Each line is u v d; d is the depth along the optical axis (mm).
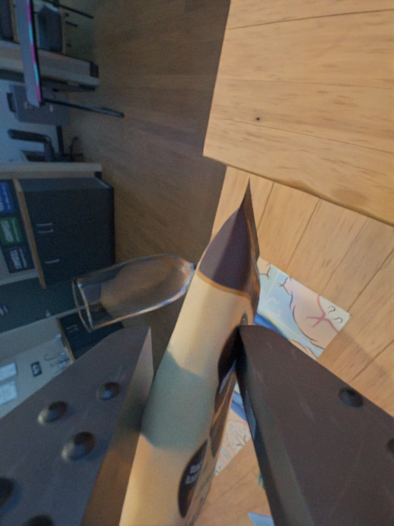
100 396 57
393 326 203
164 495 62
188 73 1420
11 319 3175
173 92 1567
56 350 3721
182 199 1783
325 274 240
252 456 424
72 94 3148
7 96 3192
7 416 51
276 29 172
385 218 151
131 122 2091
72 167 2687
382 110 138
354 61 142
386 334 208
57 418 51
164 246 2168
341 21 141
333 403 55
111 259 3292
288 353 76
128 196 2508
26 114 3111
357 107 147
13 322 3219
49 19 2031
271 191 265
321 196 182
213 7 1168
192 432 68
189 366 75
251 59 194
